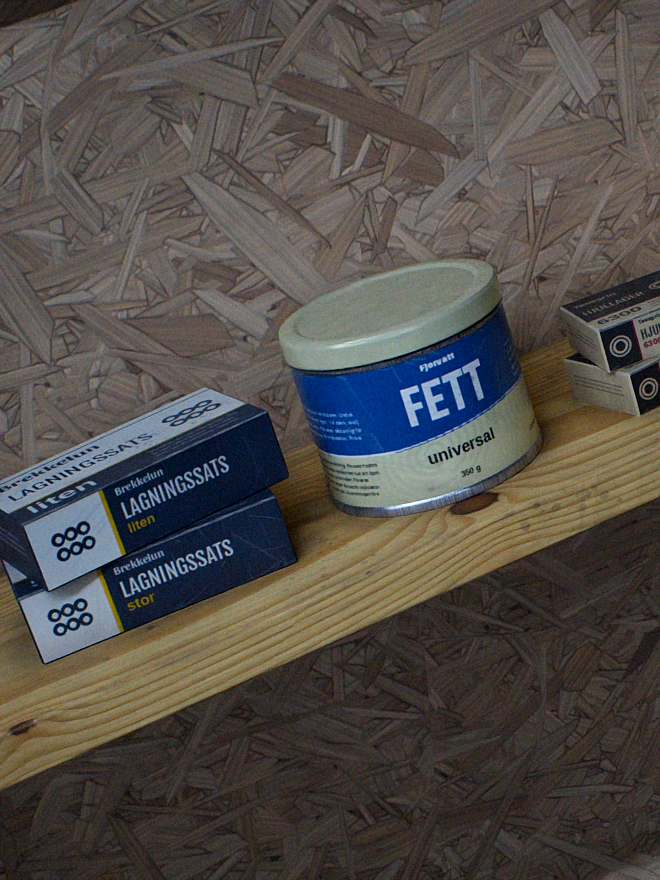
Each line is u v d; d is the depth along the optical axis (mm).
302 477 970
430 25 981
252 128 960
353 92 975
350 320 893
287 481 971
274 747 1050
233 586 874
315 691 1051
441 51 987
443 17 983
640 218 1053
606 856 1148
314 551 887
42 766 817
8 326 939
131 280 957
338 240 992
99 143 934
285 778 1057
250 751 1045
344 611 852
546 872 1135
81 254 944
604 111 1029
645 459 889
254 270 980
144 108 937
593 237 1045
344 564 866
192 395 917
